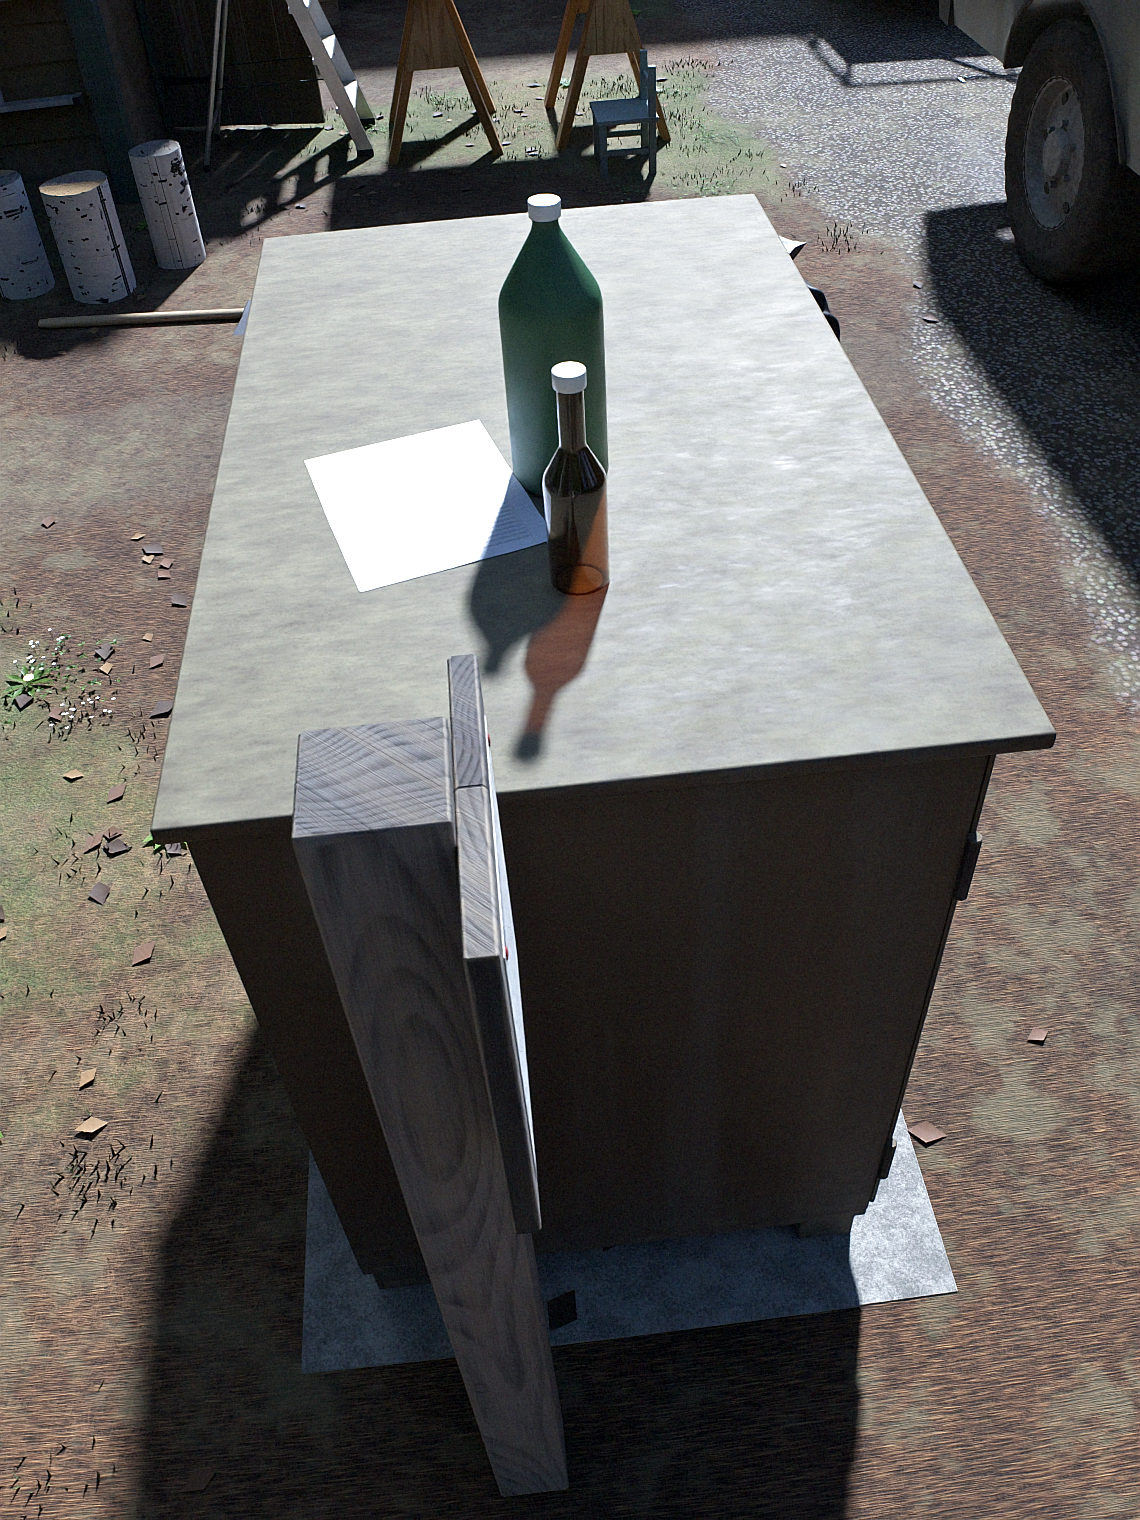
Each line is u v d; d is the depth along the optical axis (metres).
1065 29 3.606
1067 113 3.750
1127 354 3.674
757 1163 1.631
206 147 5.103
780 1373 1.703
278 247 1.932
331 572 1.310
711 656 1.183
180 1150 1.990
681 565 1.287
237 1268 1.847
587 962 1.284
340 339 1.692
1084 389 3.537
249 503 1.413
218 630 1.250
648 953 1.284
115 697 2.787
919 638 1.187
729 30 6.279
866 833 1.186
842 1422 1.652
